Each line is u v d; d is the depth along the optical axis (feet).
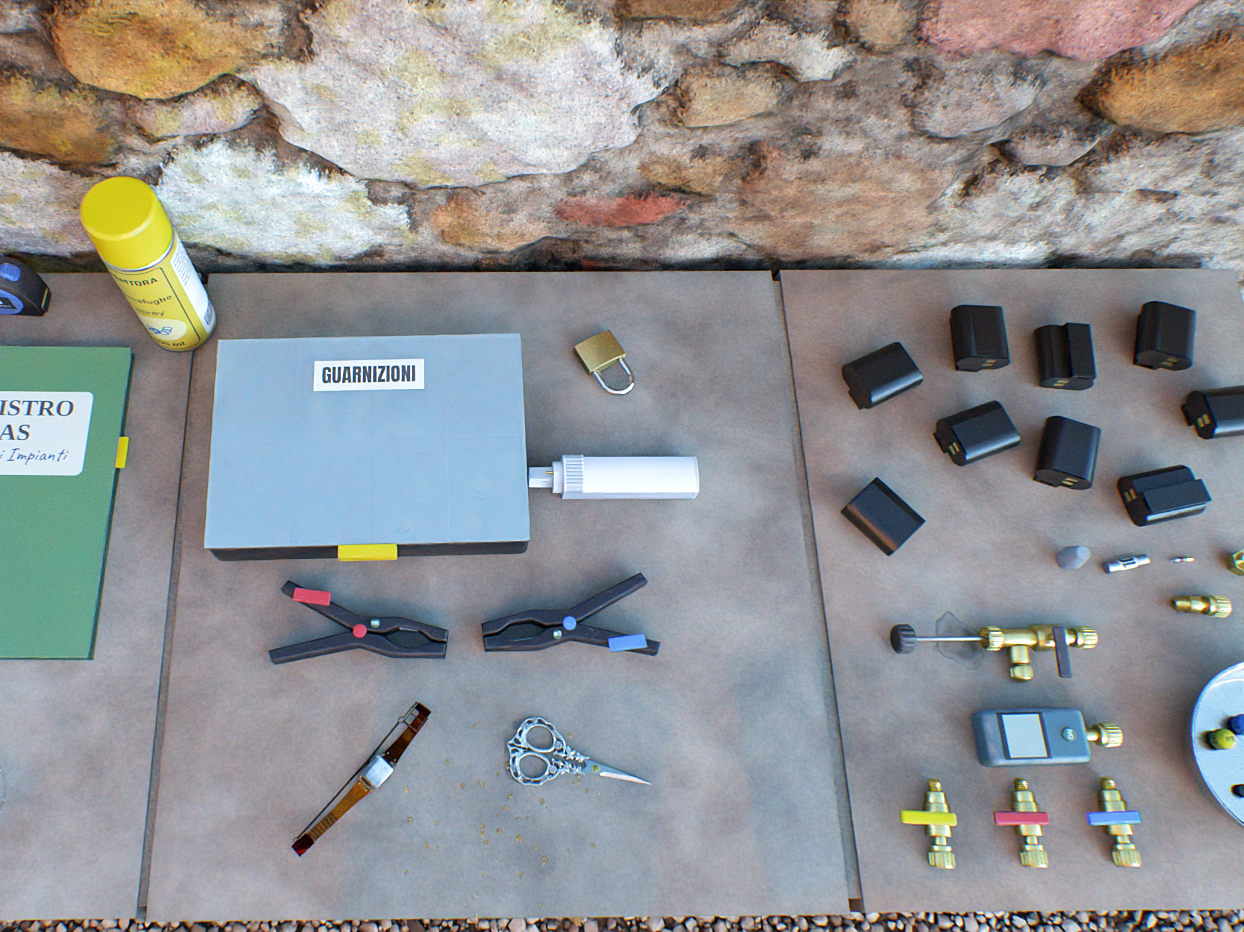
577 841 2.792
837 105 2.778
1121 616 3.017
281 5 2.439
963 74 2.645
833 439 3.208
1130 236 3.382
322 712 2.908
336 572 3.051
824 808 2.826
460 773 2.853
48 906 2.727
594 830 2.802
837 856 2.783
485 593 3.031
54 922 5.118
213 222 3.197
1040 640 2.922
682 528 3.104
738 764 2.865
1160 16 2.442
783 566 3.065
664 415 3.234
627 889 2.751
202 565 3.056
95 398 3.188
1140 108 2.745
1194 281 3.414
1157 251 3.498
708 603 3.024
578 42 2.468
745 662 2.964
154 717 2.907
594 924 5.127
